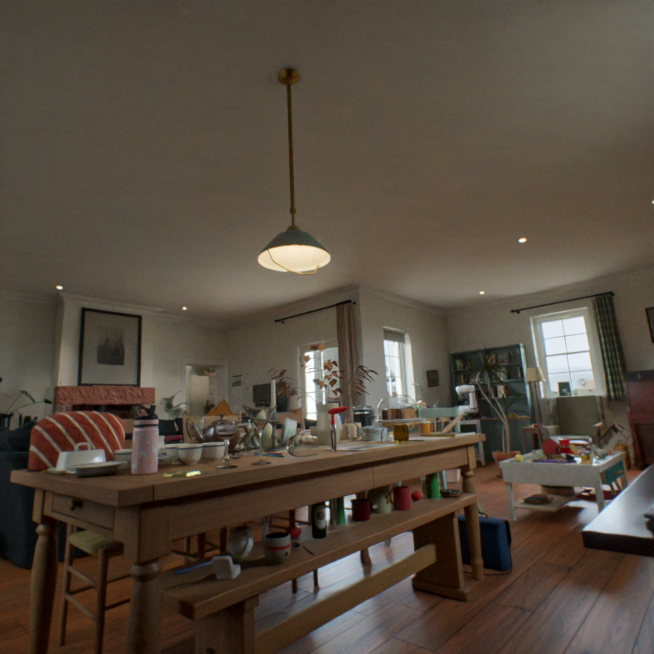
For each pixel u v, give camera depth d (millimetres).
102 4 2032
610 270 6491
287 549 1359
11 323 6165
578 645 1652
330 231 4649
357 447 1872
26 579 2680
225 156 3244
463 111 2879
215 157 3250
